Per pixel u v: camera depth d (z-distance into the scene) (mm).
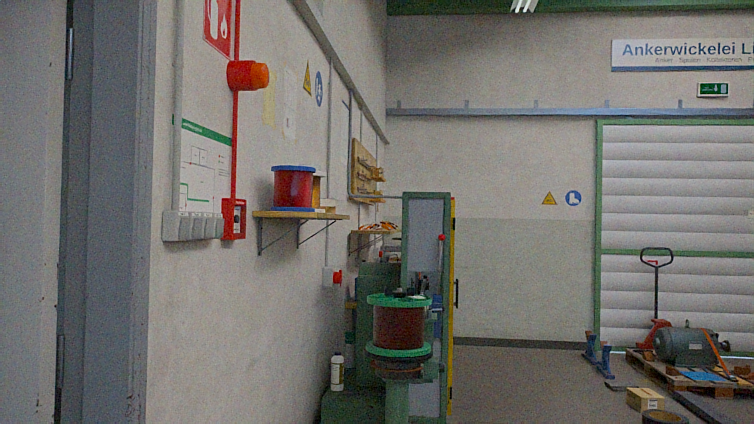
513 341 6466
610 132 6332
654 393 4377
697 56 6290
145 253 1211
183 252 1406
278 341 2279
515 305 6472
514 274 6479
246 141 1852
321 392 3175
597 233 6317
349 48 3921
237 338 1804
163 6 1280
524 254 6472
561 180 6443
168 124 1315
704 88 6247
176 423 1386
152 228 1250
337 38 3456
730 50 6253
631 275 6279
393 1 6566
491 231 6517
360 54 4470
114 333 1163
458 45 6599
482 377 5168
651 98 6354
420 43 6647
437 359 2119
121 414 1158
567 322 6406
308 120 2729
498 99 6537
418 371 2095
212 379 1606
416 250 2650
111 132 1172
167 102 1308
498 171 6521
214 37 1569
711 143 6219
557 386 4929
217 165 1608
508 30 6540
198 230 1394
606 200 6323
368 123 5066
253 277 1950
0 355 1146
